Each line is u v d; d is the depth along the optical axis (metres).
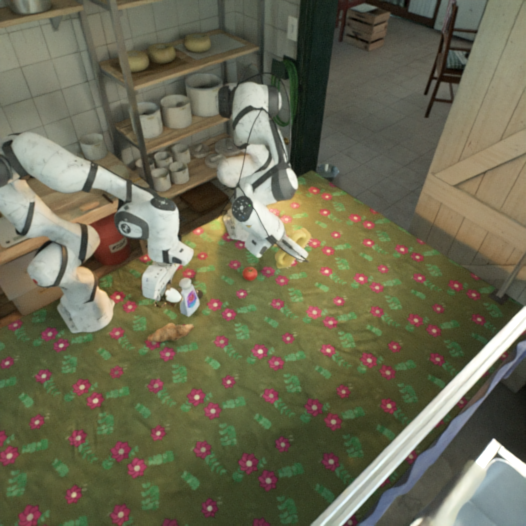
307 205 2.119
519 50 1.588
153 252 1.248
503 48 1.628
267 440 1.334
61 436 1.332
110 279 1.771
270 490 1.237
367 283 1.779
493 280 2.120
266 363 1.517
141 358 1.523
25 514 1.186
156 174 2.708
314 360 1.529
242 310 1.674
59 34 2.113
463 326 1.639
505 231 1.931
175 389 1.445
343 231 1.994
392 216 3.334
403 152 3.954
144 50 2.412
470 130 1.875
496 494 1.358
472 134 1.875
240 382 1.466
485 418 2.242
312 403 1.419
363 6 5.526
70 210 2.160
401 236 1.977
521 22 1.544
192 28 2.566
